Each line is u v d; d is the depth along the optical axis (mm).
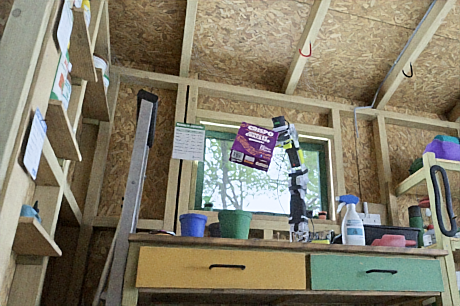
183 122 2162
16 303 1247
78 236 1803
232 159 1605
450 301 1670
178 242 1391
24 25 1036
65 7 1149
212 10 2090
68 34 1207
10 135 926
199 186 2150
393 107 2810
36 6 1066
